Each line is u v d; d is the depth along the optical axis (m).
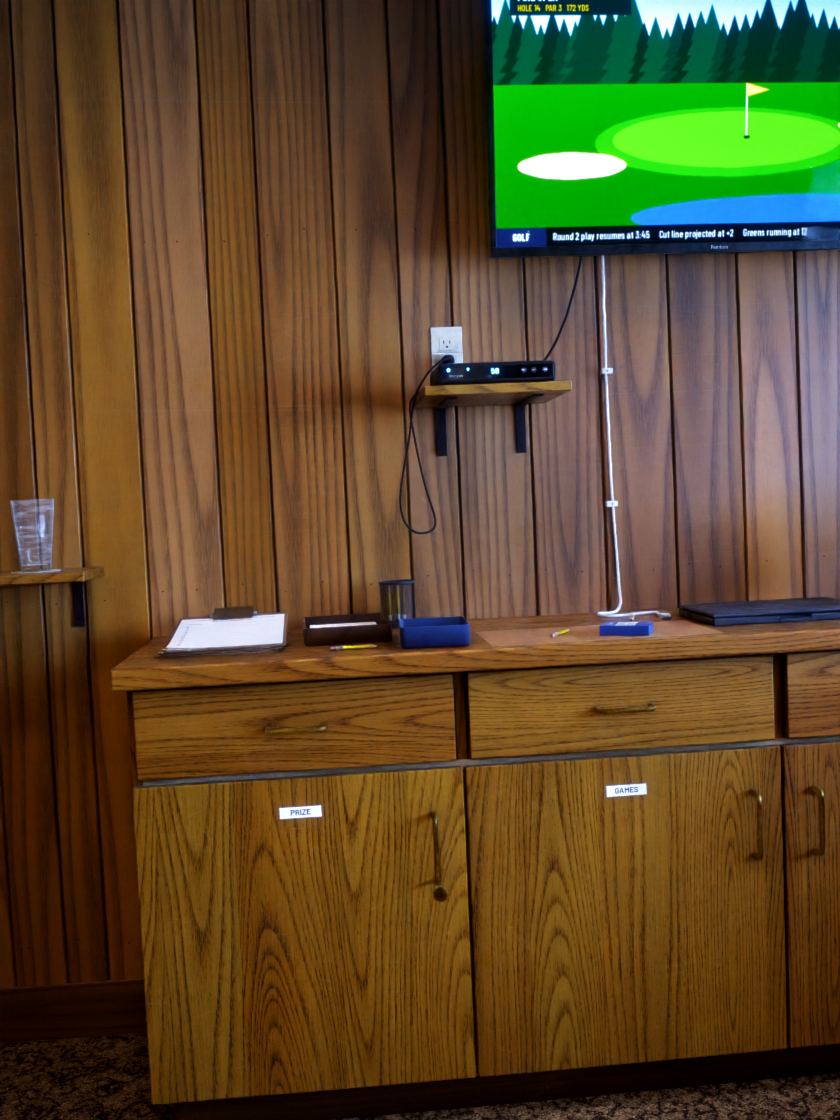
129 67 2.383
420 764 2.018
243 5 2.396
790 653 2.047
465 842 2.012
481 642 2.069
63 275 2.391
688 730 2.036
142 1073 2.290
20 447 2.400
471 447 2.482
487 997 2.028
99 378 2.408
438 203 2.451
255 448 2.442
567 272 2.482
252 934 1.986
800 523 2.554
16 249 2.380
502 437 2.486
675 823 2.042
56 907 2.451
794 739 2.075
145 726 1.954
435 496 2.480
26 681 2.423
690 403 2.518
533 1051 2.040
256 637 2.133
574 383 2.494
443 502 2.482
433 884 2.010
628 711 1.987
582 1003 2.043
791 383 2.536
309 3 2.408
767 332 2.526
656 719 2.030
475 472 2.485
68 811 2.444
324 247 2.434
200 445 2.432
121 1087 2.236
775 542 2.550
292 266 2.431
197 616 2.448
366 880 1.999
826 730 2.058
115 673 1.925
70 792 2.442
